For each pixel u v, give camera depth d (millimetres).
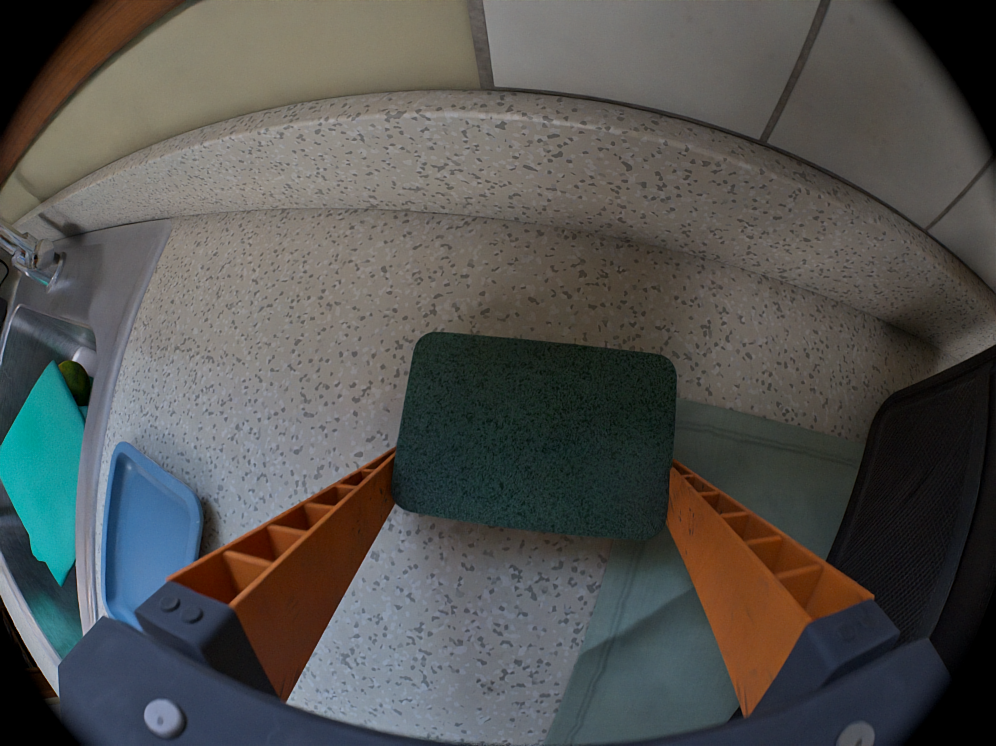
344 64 128
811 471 152
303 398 185
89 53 64
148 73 108
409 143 152
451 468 139
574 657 146
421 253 197
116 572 163
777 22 63
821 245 138
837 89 74
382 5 98
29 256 185
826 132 95
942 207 82
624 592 150
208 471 181
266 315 199
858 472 146
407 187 183
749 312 175
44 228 245
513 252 193
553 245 192
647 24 87
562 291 186
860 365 161
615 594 150
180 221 231
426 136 147
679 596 147
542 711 139
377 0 95
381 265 198
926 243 103
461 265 194
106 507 165
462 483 137
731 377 168
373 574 162
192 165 170
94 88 100
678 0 73
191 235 225
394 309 191
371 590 160
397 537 165
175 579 56
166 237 227
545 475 135
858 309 168
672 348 174
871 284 143
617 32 94
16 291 285
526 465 136
